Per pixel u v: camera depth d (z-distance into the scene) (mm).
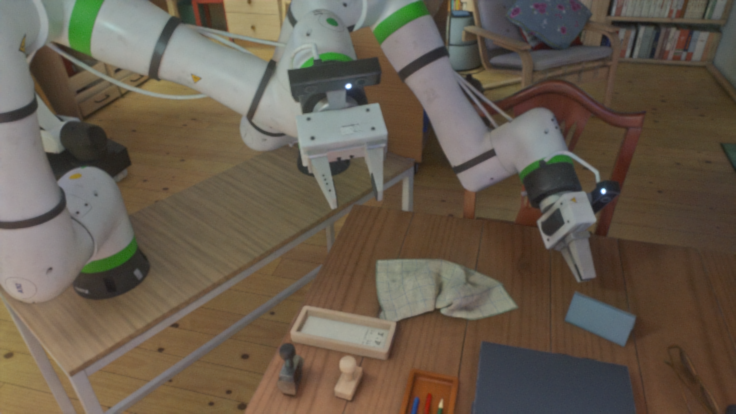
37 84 3332
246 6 4482
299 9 1030
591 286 1062
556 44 3129
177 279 1193
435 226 1238
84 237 990
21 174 816
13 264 877
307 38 831
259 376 1830
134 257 1171
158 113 3648
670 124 3306
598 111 1376
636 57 4171
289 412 845
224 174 1566
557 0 3210
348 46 840
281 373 848
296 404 857
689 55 4070
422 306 1002
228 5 4520
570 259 1017
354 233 1224
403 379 891
